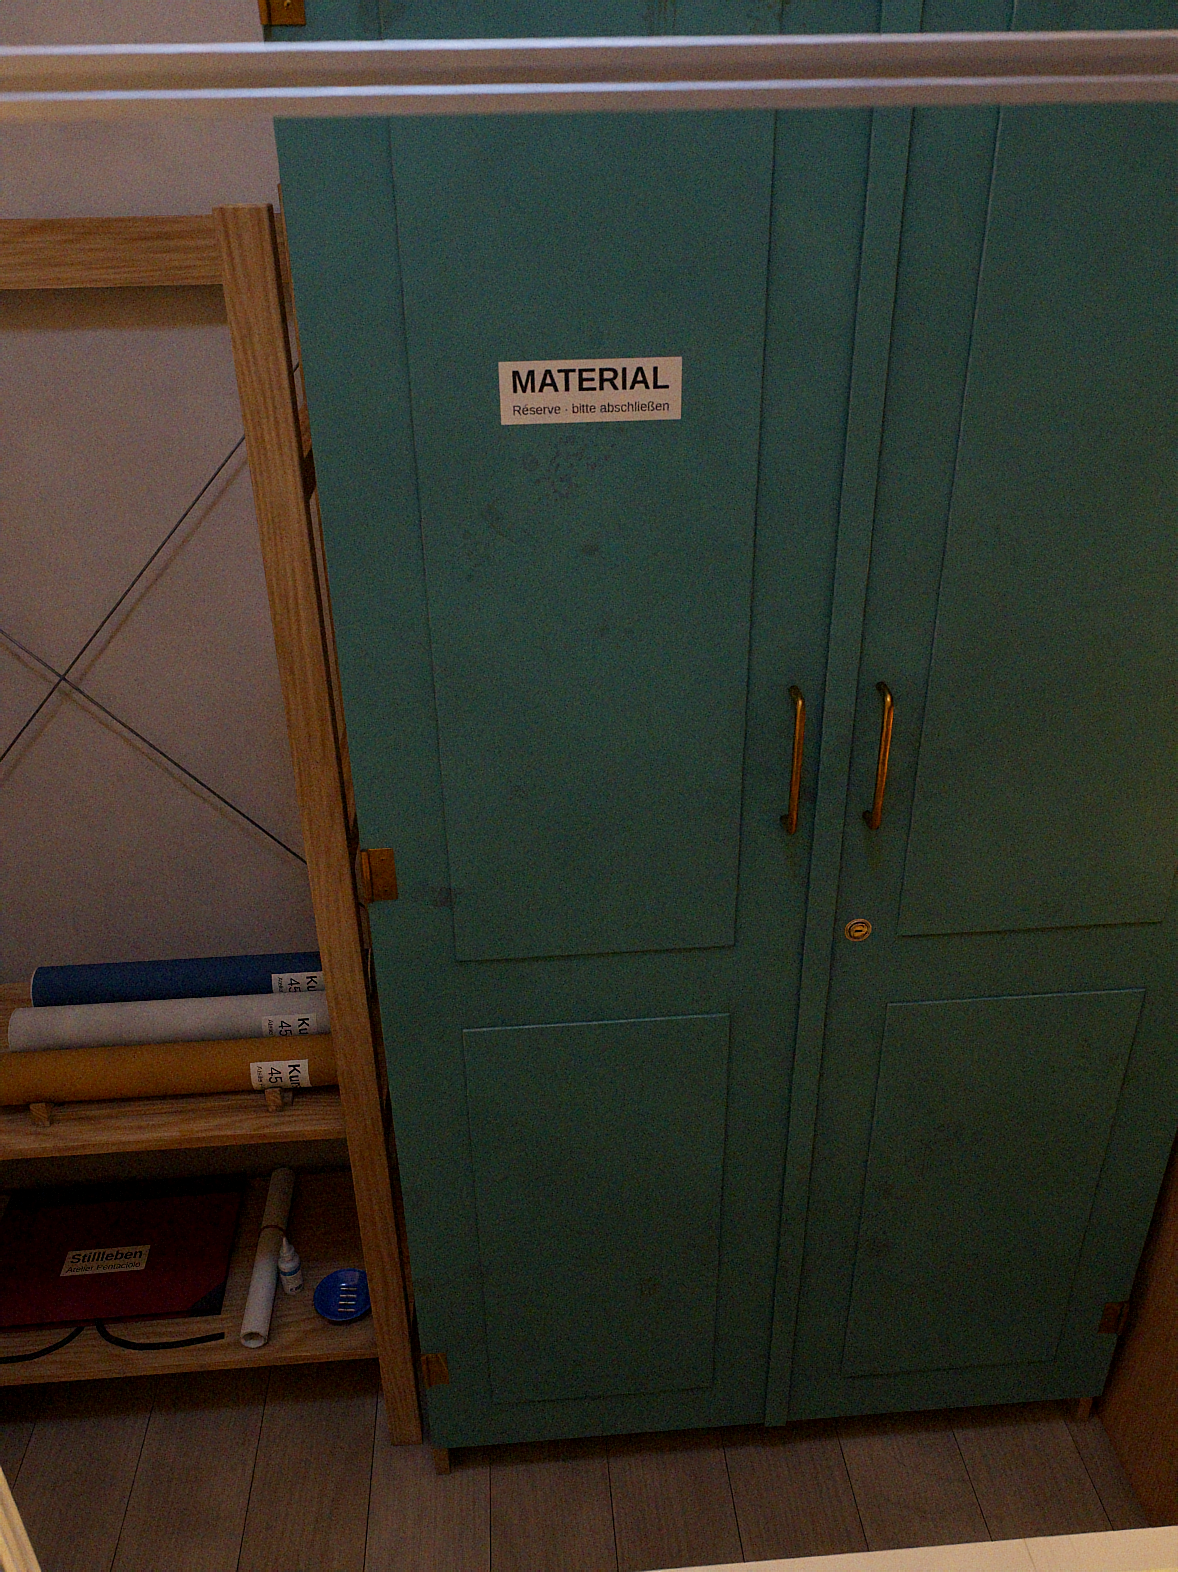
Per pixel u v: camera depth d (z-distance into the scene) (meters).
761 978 1.334
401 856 1.228
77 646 1.613
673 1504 1.689
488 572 1.092
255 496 1.116
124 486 1.521
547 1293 1.538
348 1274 1.807
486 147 0.935
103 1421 1.810
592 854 1.239
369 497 1.057
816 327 1.018
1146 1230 1.571
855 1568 0.893
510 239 0.966
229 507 1.542
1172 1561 0.894
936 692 1.182
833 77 0.411
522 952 1.290
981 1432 1.774
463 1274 1.517
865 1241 1.536
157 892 1.798
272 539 1.136
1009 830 1.263
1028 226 0.990
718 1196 1.480
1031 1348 1.660
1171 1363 1.576
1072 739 1.217
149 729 1.676
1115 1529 1.650
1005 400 1.054
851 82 0.409
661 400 1.033
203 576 1.581
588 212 0.961
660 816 1.224
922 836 1.258
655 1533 1.655
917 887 1.288
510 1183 1.445
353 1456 1.757
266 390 1.074
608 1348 1.596
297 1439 1.781
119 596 1.586
